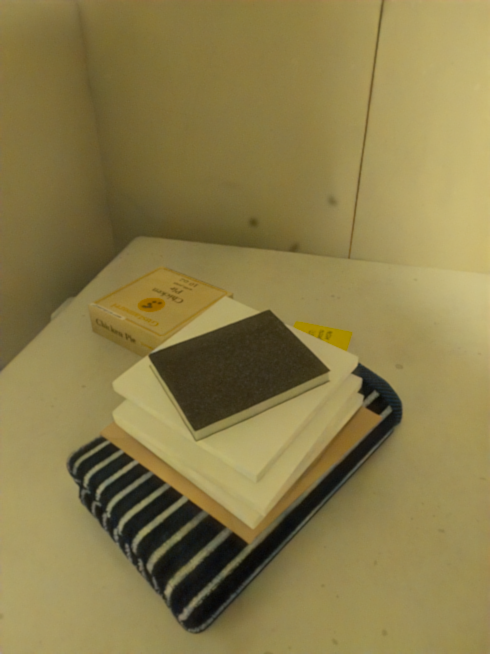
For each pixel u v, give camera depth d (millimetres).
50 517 436
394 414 489
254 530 357
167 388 410
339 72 794
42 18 748
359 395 439
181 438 394
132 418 411
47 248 838
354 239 938
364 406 475
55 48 787
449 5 715
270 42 793
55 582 390
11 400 556
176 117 891
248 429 387
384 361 615
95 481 394
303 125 849
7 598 379
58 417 535
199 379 410
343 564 403
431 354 627
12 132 719
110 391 569
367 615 370
